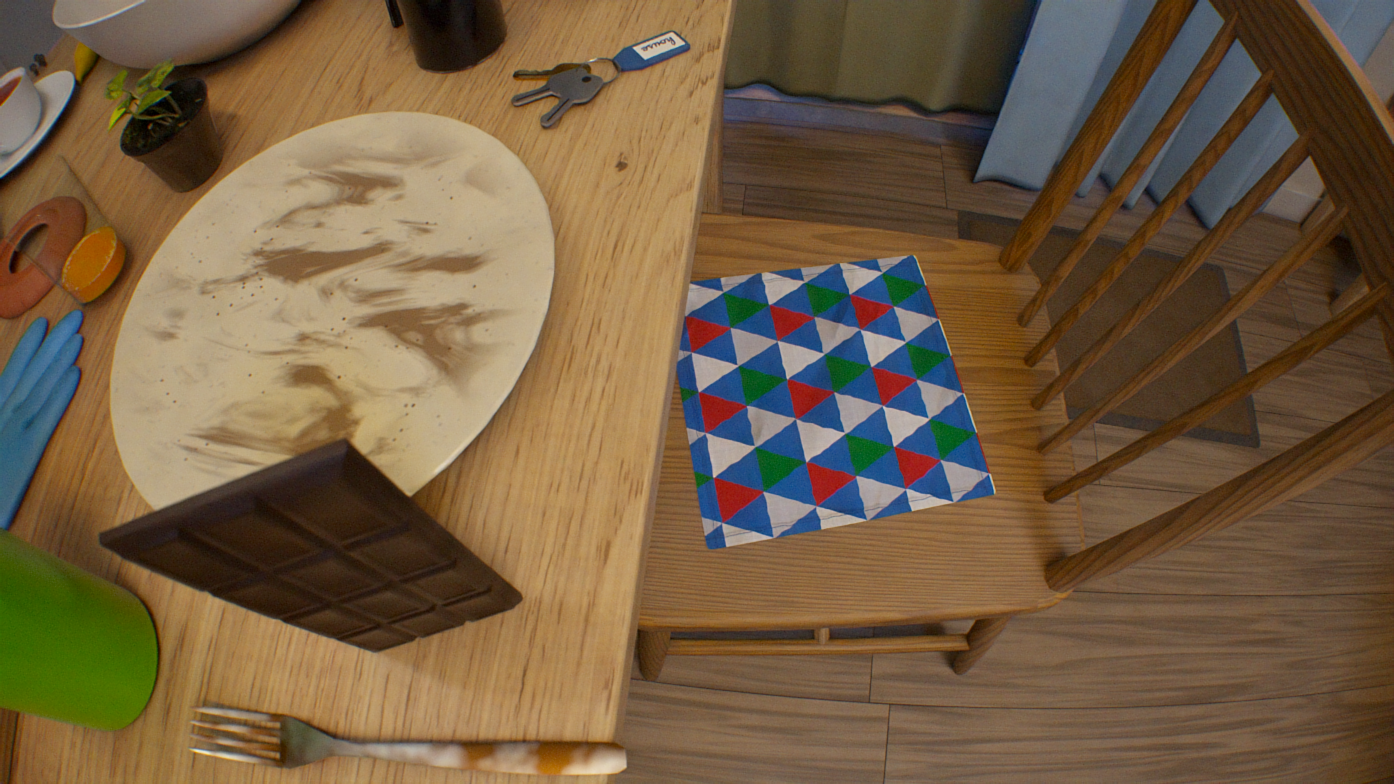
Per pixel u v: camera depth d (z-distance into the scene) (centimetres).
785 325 72.2
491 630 29.3
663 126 41.8
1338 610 100.2
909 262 75.6
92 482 31.9
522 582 30.3
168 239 36.4
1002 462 65.9
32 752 25.0
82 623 22.7
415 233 37.5
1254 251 135.5
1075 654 100.4
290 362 34.1
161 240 39.3
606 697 28.2
